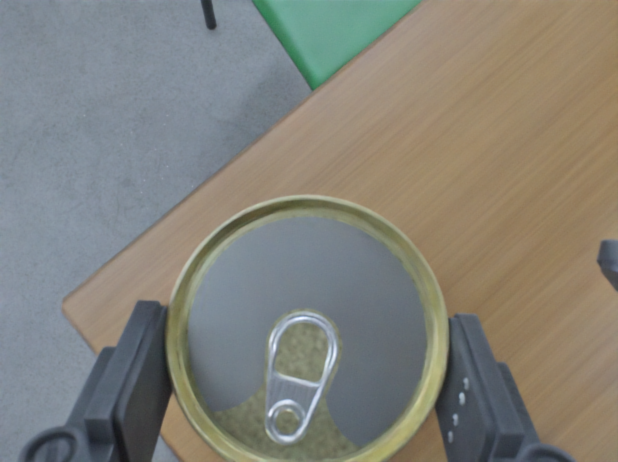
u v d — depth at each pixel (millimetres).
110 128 1009
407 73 244
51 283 969
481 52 246
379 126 241
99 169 998
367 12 554
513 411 112
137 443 119
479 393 117
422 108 242
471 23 248
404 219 235
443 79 244
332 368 139
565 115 241
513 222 235
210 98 1017
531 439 116
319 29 552
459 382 129
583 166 238
